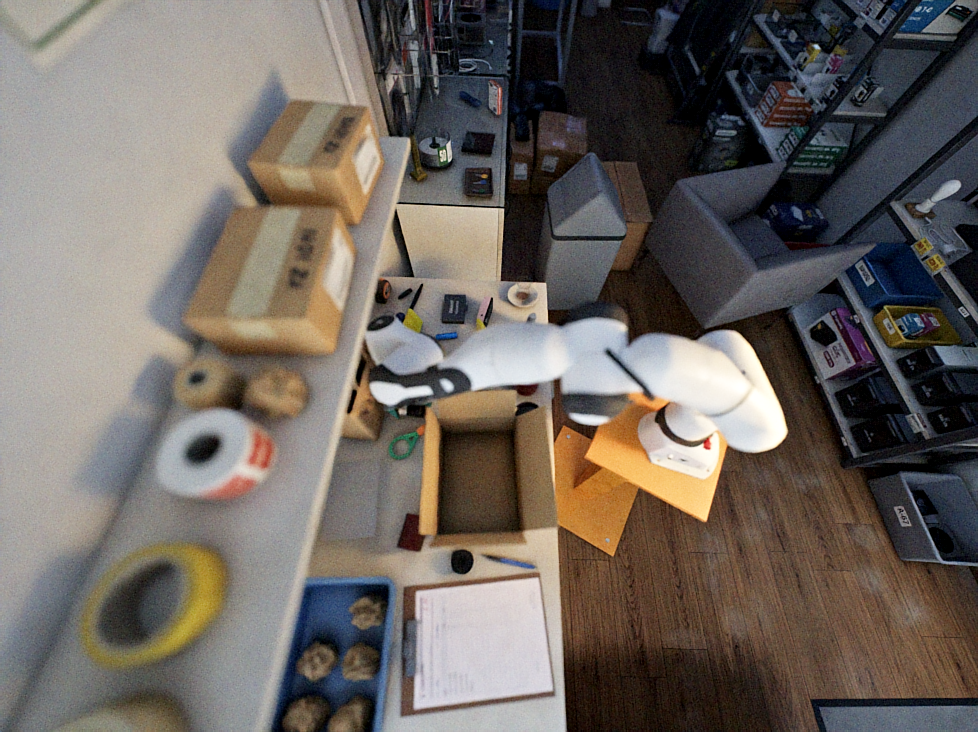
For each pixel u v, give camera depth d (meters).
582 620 1.542
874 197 2.184
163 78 0.464
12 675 0.338
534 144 2.933
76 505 0.385
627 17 4.560
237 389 0.472
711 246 1.733
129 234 0.429
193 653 0.365
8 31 0.317
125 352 0.429
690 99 3.296
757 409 0.631
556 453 1.870
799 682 1.464
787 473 1.868
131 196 0.429
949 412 1.479
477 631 0.782
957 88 1.803
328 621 0.783
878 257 1.971
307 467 0.455
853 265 1.909
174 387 0.441
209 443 0.431
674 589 1.606
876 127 2.131
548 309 2.305
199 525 0.421
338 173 0.574
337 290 0.546
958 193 1.783
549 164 2.638
